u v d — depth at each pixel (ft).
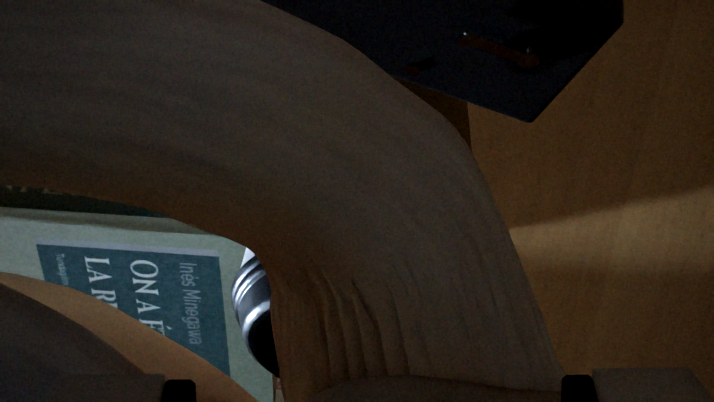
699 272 2.108
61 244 1.836
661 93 1.855
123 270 1.866
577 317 2.205
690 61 1.812
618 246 2.078
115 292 1.901
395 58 1.390
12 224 1.814
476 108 1.896
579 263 2.112
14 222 1.811
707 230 2.040
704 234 2.047
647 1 1.746
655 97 1.861
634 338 2.234
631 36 1.788
